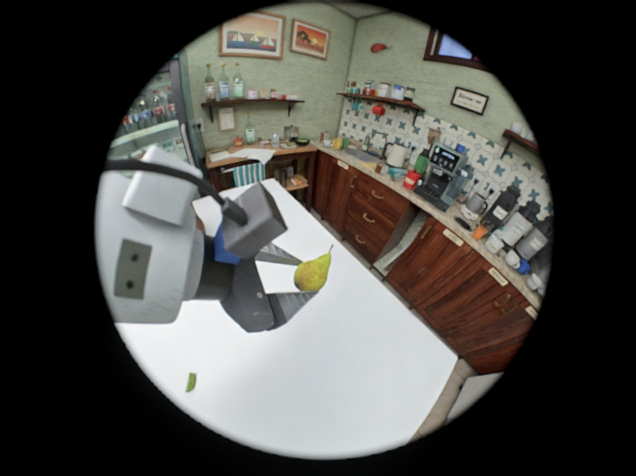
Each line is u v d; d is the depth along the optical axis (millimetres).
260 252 191
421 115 981
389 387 273
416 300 1109
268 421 194
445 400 618
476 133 718
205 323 332
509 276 494
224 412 185
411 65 816
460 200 987
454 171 675
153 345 234
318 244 614
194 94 739
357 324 403
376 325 404
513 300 481
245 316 112
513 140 496
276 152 1126
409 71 859
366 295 476
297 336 361
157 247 56
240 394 228
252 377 265
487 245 607
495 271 566
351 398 255
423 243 941
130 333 222
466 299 749
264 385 257
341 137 1788
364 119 1436
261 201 96
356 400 251
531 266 515
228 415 183
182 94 431
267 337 346
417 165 1068
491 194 759
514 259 489
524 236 624
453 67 599
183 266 68
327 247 609
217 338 313
